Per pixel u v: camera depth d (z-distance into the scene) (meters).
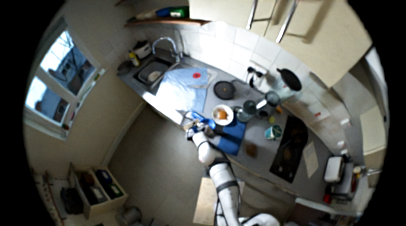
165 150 1.512
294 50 0.196
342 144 0.382
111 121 1.200
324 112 0.462
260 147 0.651
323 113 0.475
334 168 0.398
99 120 0.974
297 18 0.110
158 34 0.845
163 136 1.589
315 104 0.498
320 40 0.105
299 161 0.588
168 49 1.018
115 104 1.156
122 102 1.266
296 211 0.987
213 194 0.694
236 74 0.841
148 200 1.197
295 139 0.651
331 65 0.124
